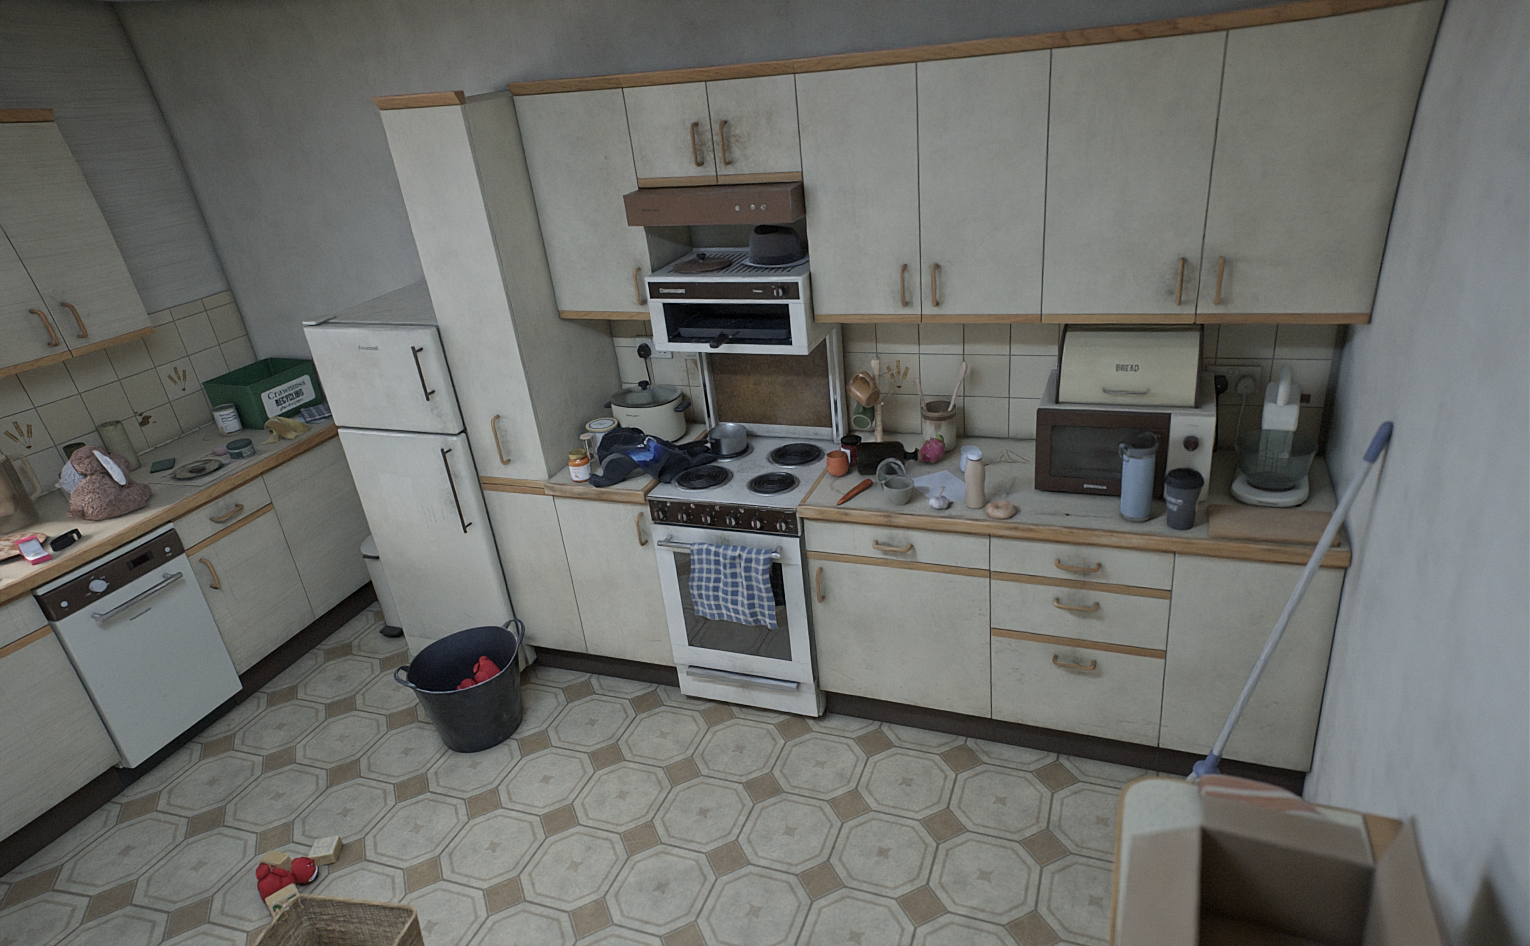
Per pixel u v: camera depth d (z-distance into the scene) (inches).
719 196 111.45
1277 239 97.51
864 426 129.09
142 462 153.13
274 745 143.08
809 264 119.35
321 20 139.30
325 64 142.28
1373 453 86.83
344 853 122.25
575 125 118.69
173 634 138.69
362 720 146.22
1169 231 100.53
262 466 148.91
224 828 128.72
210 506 143.20
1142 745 120.37
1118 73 95.90
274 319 168.79
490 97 120.54
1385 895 59.35
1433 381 74.93
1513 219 62.78
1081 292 106.21
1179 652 110.22
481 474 136.54
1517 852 55.46
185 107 154.82
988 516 110.85
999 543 112.02
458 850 120.59
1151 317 104.79
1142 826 76.57
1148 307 104.52
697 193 112.26
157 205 156.90
